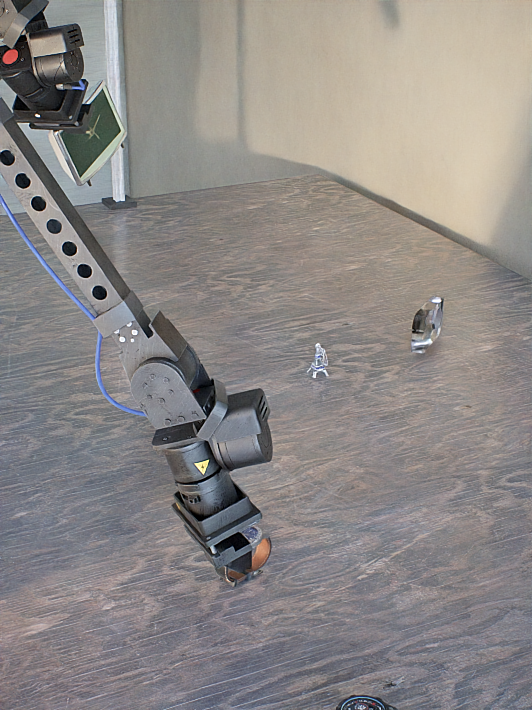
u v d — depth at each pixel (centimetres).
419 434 183.1
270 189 296.9
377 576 149.9
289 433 183.4
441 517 162.1
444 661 135.2
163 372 135.5
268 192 294.6
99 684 131.7
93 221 274.6
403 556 153.8
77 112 186.3
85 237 134.1
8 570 151.1
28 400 193.5
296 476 171.9
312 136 318.0
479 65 252.3
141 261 251.1
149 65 404.9
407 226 271.4
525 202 246.9
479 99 254.2
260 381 199.7
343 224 272.7
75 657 135.8
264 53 333.3
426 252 256.0
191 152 387.1
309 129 318.7
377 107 288.6
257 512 142.0
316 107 313.6
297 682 132.0
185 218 276.6
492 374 202.1
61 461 175.8
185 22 374.5
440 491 168.2
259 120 342.6
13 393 195.7
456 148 264.1
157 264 249.5
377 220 275.2
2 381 199.7
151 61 402.9
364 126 295.1
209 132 372.8
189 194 293.2
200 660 135.3
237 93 351.7
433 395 195.0
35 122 188.6
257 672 133.5
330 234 266.5
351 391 196.3
